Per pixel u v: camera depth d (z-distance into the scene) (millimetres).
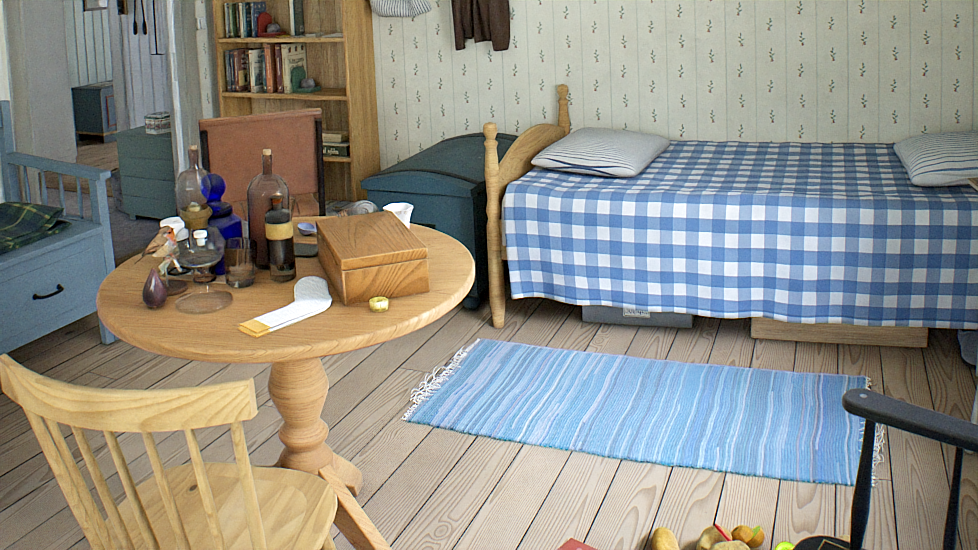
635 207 2934
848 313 2649
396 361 2923
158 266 1633
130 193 4726
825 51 3558
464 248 1881
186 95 4387
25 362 2883
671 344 2932
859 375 2555
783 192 2843
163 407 1034
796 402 2429
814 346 2798
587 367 2793
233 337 1437
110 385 2730
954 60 3347
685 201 2877
